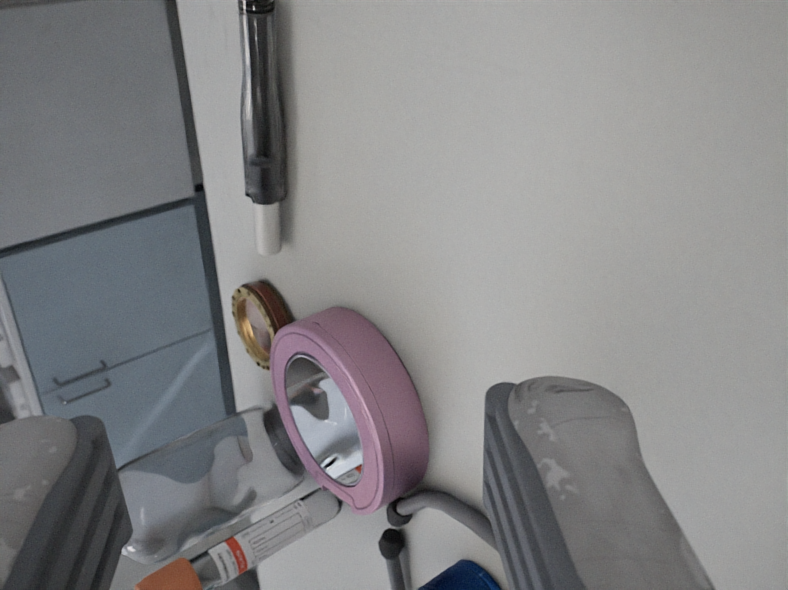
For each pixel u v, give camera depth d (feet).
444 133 0.610
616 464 0.221
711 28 0.413
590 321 0.552
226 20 0.833
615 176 0.493
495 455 0.242
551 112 0.517
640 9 0.442
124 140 6.479
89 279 6.872
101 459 0.244
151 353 7.579
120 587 9.975
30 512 0.214
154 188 6.813
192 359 7.909
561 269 0.557
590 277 0.538
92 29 5.981
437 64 0.591
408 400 0.765
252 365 1.112
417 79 0.615
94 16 5.952
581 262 0.540
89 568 0.231
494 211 0.593
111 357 7.328
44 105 5.992
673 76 0.439
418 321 0.729
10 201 6.128
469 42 0.557
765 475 0.479
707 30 0.415
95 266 6.856
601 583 0.185
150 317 7.406
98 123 6.294
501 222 0.591
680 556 0.195
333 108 0.725
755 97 0.407
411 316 0.735
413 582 0.921
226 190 0.981
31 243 6.531
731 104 0.418
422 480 0.824
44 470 0.225
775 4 0.384
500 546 0.248
